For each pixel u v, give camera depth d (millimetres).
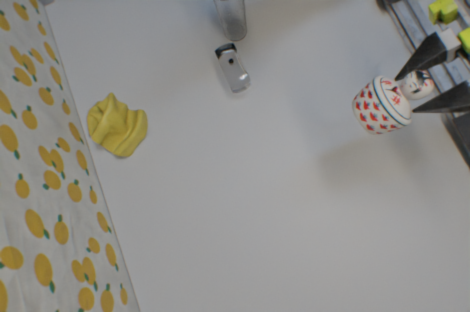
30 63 655
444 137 680
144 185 723
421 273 640
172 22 785
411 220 658
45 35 768
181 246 692
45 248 487
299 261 665
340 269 655
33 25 731
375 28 734
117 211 718
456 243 643
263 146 712
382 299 638
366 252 656
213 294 670
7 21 636
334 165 691
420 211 659
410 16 689
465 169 665
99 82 776
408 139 686
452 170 667
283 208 686
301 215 680
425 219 656
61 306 471
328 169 691
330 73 726
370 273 648
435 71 664
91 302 539
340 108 711
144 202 716
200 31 774
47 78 696
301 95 724
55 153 612
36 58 685
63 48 801
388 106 396
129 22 796
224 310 662
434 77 672
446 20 410
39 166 551
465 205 653
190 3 789
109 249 659
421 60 402
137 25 792
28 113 581
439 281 634
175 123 740
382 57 721
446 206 656
